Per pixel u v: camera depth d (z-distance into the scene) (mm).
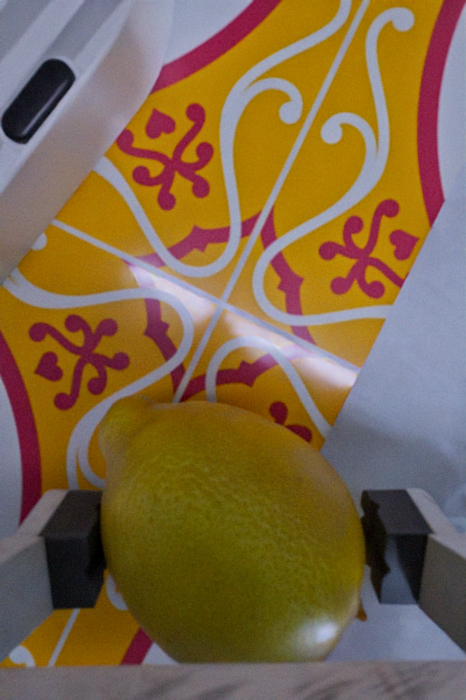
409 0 110
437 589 79
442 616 79
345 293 115
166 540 71
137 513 74
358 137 112
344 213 114
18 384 118
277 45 111
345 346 116
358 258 114
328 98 112
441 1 110
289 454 83
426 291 114
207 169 114
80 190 115
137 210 115
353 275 114
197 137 113
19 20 102
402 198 113
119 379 117
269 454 81
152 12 98
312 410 117
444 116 112
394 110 112
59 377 118
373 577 88
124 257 115
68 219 115
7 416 119
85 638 122
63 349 117
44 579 79
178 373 117
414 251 114
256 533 70
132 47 96
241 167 113
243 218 114
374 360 115
